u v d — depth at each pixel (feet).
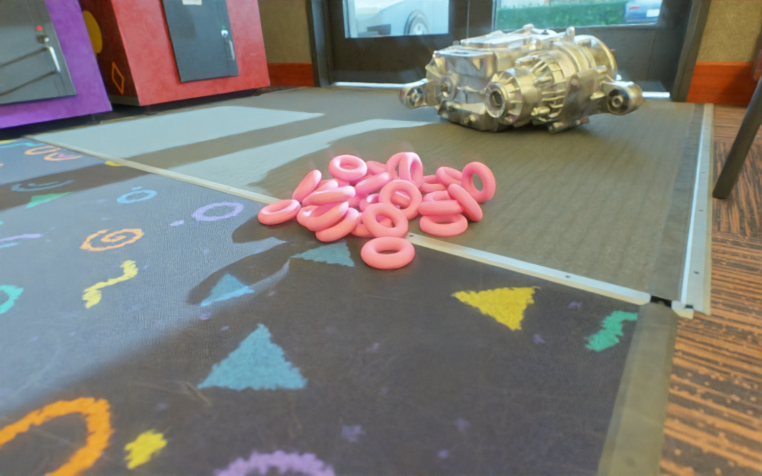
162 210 2.654
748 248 1.893
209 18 6.480
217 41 6.664
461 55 3.876
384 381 1.270
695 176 2.764
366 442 1.083
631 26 5.536
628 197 2.488
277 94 7.769
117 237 2.311
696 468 0.982
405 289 1.717
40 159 4.031
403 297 1.666
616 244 1.972
